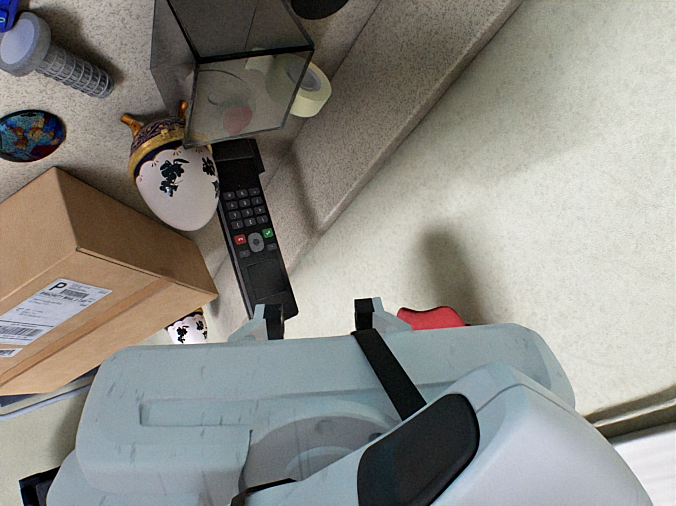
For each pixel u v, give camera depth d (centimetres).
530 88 32.3
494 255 38.2
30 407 132.7
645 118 26.8
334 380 18.9
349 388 18.4
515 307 37.7
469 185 38.5
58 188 35.8
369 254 50.2
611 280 30.9
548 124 32.0
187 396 18.2
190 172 33.8
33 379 53.8
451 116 38.2
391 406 17.7
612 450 9.9
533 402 8.7
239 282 44.7
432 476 8.8
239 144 46.7
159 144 33.6
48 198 35.7
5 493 124.2
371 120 42.6
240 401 18.3
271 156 53.3
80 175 39.4
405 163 43.4
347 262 53.4
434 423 9.8
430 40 35.6
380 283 49.9
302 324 64.0
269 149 51.8
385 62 39.6
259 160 48.0
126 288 44.6
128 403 17.8
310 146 50.4
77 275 37.5
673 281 27.6
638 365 30.5
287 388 18.5
